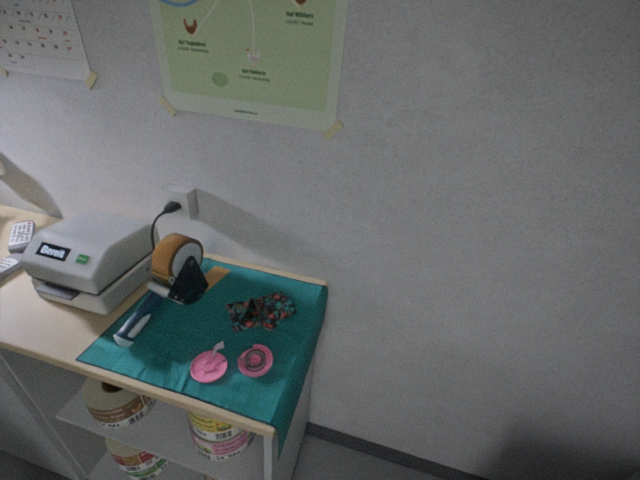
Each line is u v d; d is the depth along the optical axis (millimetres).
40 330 709
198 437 829
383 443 1283
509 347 875
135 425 944
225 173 834
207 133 789
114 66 764
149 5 670
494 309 826
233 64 685
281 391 625
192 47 690
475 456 1166
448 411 1078
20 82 860
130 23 702
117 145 881
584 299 747
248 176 820
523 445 1065
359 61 622
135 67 751
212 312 788
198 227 955
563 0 503
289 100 692
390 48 597
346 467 1304
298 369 677
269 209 854
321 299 855
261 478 855
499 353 895
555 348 837
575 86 553
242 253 961
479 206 702
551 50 538
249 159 794
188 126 793
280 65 661
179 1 650
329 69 640
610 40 512
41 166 1000
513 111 596
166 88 754
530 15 523
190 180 875
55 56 789
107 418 892
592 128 577
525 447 1067
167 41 698
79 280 696
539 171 635
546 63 548
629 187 608
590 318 767
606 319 757
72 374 982
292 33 625
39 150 968
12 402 873
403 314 916
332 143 718
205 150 815
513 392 956
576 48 528
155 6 668
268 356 691
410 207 746
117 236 755
